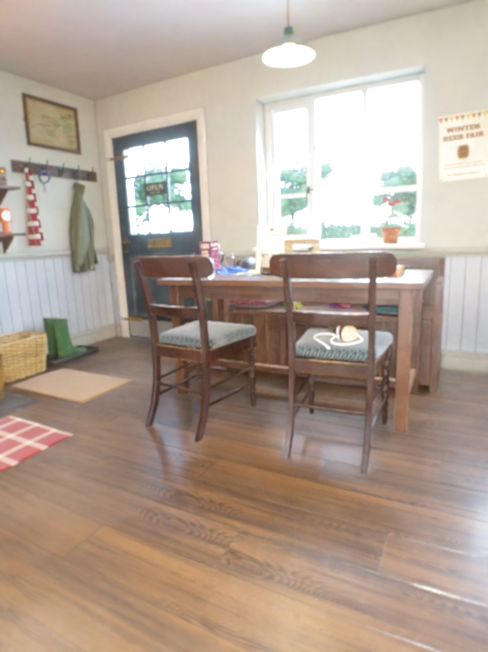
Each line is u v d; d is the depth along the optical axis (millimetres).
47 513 1486
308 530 1356
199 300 1922
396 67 2700
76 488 1641
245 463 1791
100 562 1243
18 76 3260
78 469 1784
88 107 3906
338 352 1770
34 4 2303
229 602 1088
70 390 2770
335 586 1125
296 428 2104
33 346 3139
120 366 3302
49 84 3505
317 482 1627
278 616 1039
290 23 2681
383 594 1089
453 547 1243
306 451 1871
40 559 1259
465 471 1647
